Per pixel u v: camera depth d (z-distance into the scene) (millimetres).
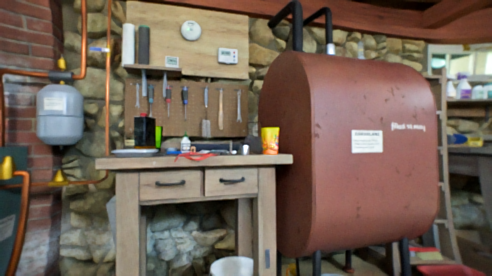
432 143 1264
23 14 1382
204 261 1728
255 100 1849
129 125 1532
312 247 1146
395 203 1194
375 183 1160
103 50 1416
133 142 1336
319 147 1084
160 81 1587
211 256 1721
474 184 2370
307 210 1113
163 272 1642
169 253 1621
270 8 1832
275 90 1444
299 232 1179
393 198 1188
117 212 988
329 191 1092
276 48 1920
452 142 1892
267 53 1842
